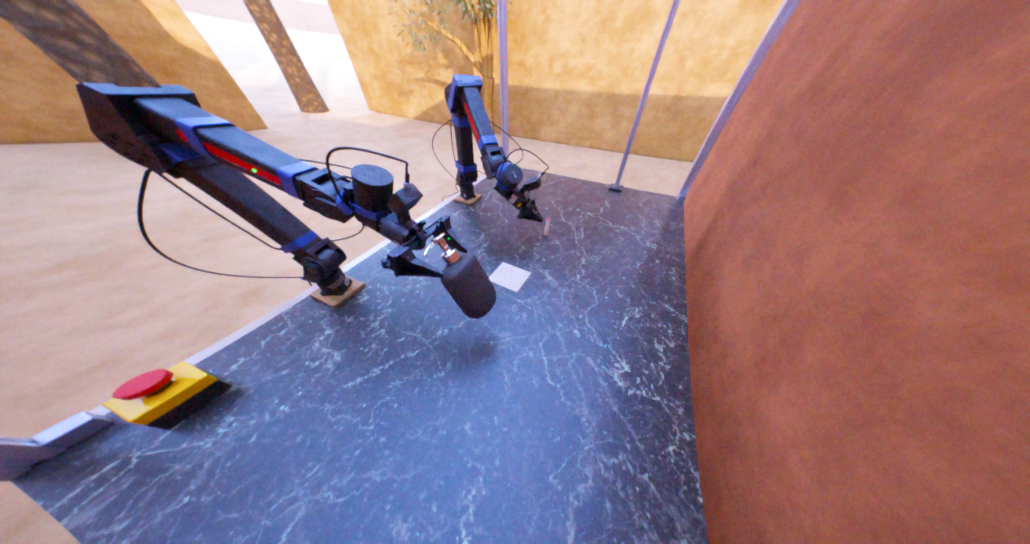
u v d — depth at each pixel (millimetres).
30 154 3225
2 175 2855
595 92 3928
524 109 4545
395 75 5354
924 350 329
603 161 3933
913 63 518
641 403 486
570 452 427
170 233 2297
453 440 437
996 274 311
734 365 606
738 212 880
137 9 3661
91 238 2217
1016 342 286
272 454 430
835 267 457
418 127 5263
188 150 458
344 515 377
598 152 4255
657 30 3306
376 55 5296
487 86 3958
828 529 361
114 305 1737
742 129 1193
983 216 338
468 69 4594
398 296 679
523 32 3920
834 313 428
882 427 337
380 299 671
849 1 836
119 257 2062
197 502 399
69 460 449
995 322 299
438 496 387
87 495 418
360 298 672
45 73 3394
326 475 408
